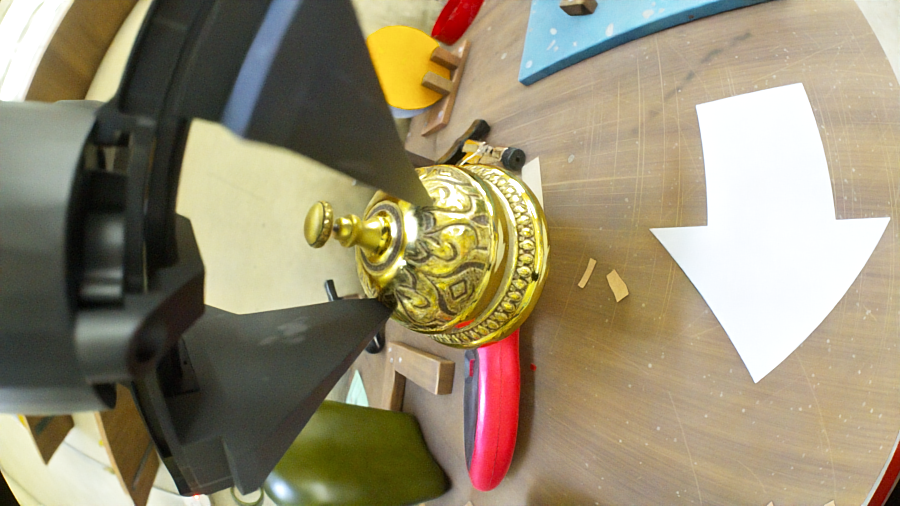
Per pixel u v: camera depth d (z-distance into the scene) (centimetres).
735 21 8.3
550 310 18.1
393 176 6.3
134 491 16.1
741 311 8.0
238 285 47.1
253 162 47.4
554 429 14.8
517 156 23.4
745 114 8.7
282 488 13.8
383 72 37.7
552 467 13.7
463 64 42.0
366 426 24.0
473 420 15.6
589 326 15.2
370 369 45.6
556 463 13.6
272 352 6.9
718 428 7.1
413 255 10.2
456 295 10.5
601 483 10.7
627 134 15.6
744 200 8.8
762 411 5.6
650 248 13.1
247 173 47.0
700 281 10.2
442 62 40.4
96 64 21.5
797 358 5.1
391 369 33.4
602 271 15.5
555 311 17.7
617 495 9.6
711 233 10.1
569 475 12.5
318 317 9.1
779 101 6.8
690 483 6.9
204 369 5.2
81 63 16.5
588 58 19.4
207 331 6.4
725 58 9.4
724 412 7.2
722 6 8.5
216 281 44.7
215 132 42.8
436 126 42.7
